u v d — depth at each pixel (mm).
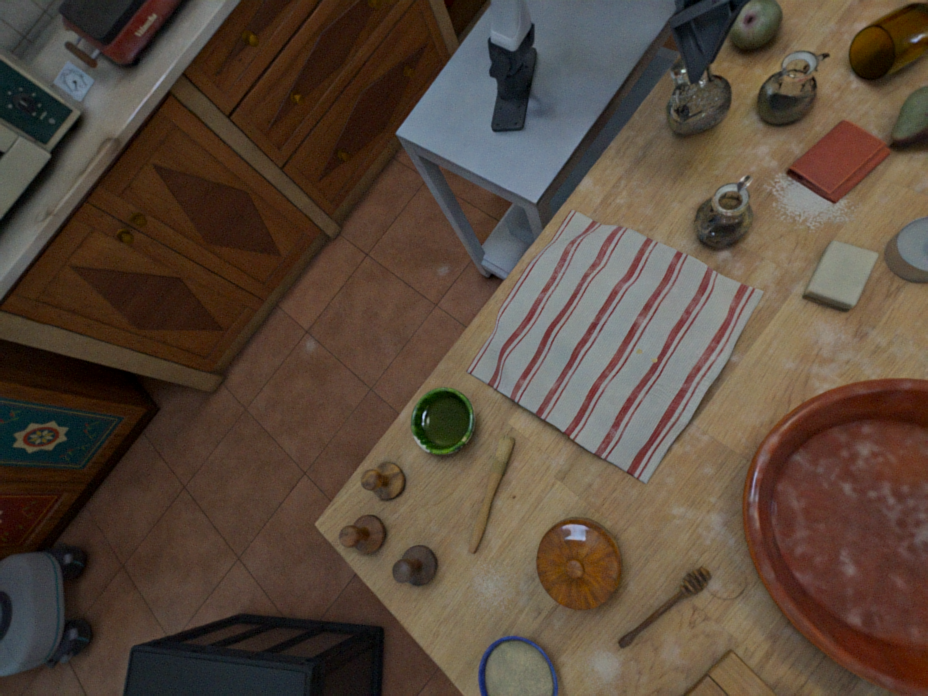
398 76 1837
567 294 773
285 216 1814
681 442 702
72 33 1426
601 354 724
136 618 1885
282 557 1767
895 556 588
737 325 711
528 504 744
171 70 1243
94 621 1940
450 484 788
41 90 1179
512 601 716
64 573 1916
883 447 619
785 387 680
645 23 980
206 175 1517
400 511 801
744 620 627
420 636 742
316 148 1756
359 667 1443
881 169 715
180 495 1970
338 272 2018
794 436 614
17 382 1595
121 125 1238
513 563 729
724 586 643
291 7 1423
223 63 1373
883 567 589
